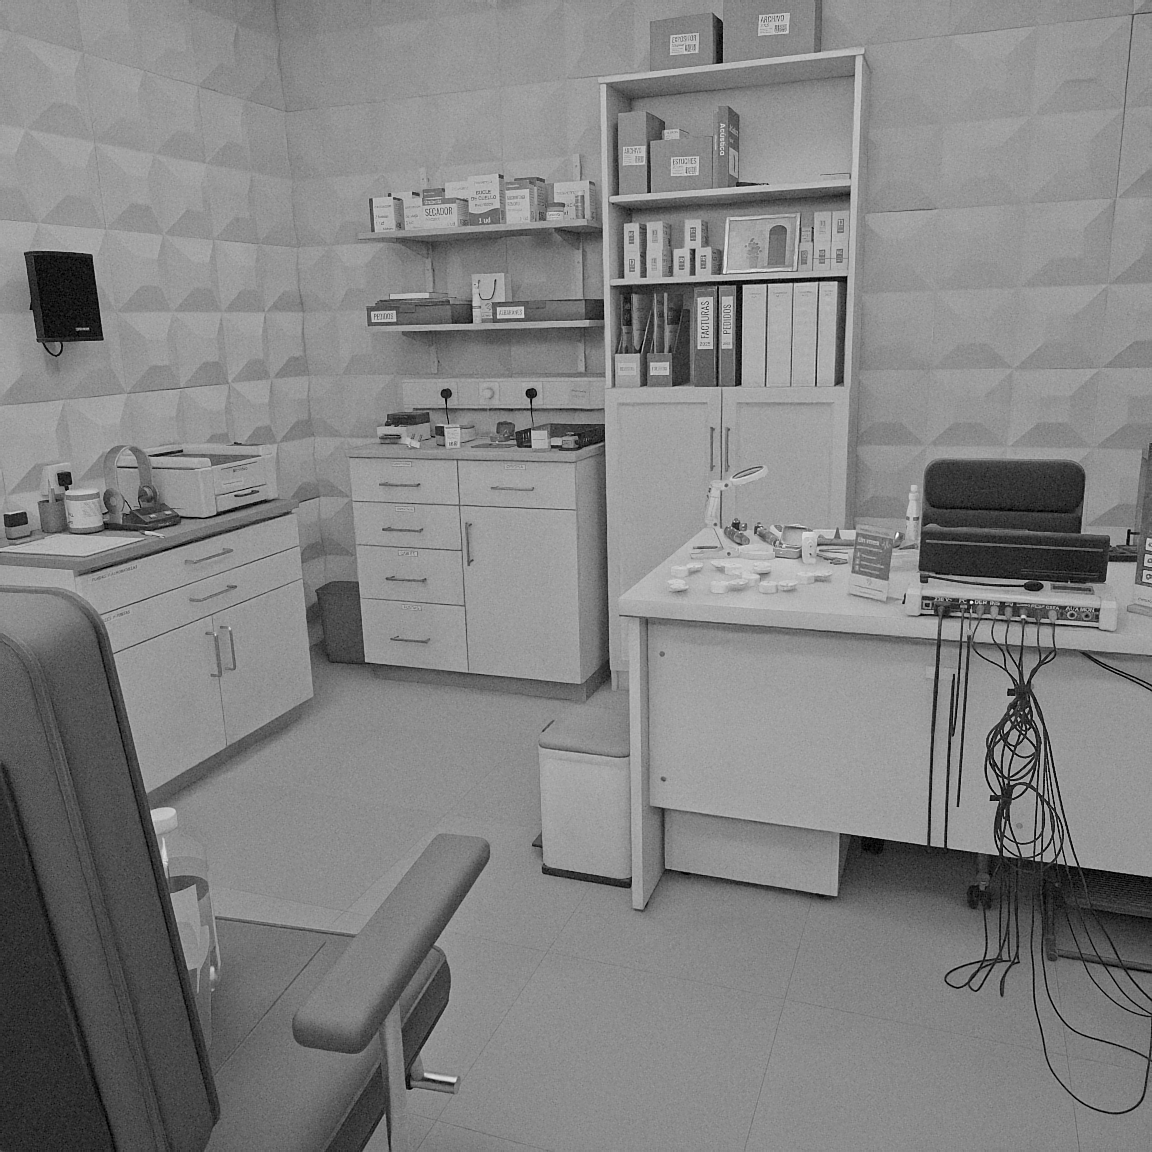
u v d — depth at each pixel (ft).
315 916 7.661
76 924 2.319
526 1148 5.452
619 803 7.754
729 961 6.989
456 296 12.709
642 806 7.379
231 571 10.037
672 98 11.194
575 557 11.275
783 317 10.526
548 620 11.571
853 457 11.133
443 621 12.058
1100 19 9.801
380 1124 5.644
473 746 10.670
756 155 11.029
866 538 6.728
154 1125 2.527
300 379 13.563
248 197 12.247
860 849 8.403
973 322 10.691
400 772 10.096
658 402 11.102
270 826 9.070
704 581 7.334
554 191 11.561
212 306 11.890
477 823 9.020
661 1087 5.859
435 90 12.244
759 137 10.977
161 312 11.181
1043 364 10.643
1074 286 10.395
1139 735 6.250
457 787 9.734
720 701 7.156
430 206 11.622
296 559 11.017
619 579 11.740
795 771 7.082
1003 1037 6.185
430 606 12.073
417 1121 5.658
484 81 11.988
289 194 13.014
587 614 11.683
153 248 10.929
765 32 10.004
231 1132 3.311
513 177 12.094
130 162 10.575
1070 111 10.058
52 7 9.517
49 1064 2.474
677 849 7.929
